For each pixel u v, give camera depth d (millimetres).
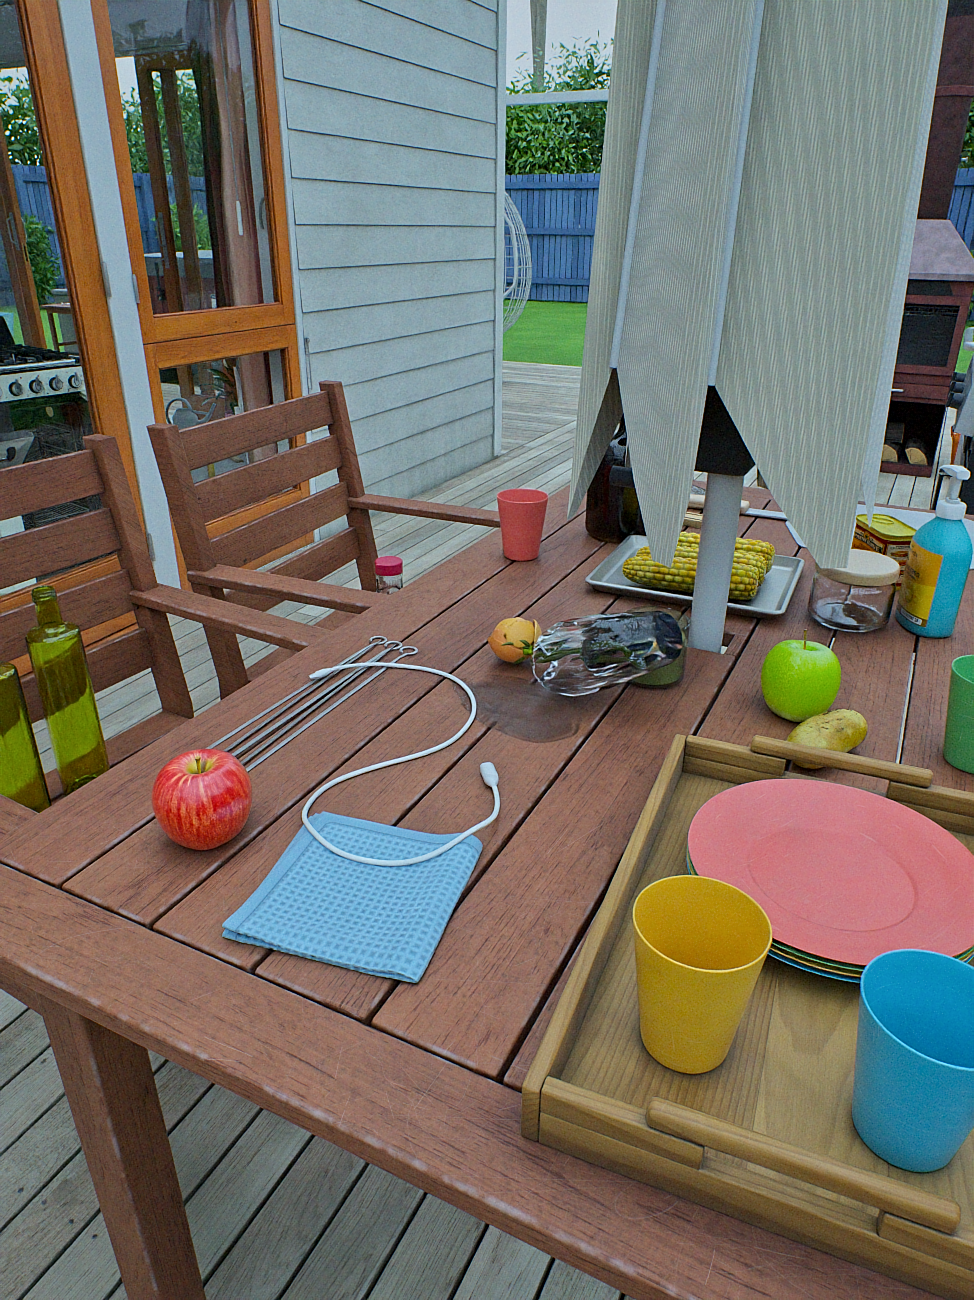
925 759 848
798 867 658
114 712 2403
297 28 2994
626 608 1177
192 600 1397
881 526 1247
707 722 908
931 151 4320
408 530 3846
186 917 646
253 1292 1097
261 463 1667
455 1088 520
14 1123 1300
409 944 608
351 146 3378
